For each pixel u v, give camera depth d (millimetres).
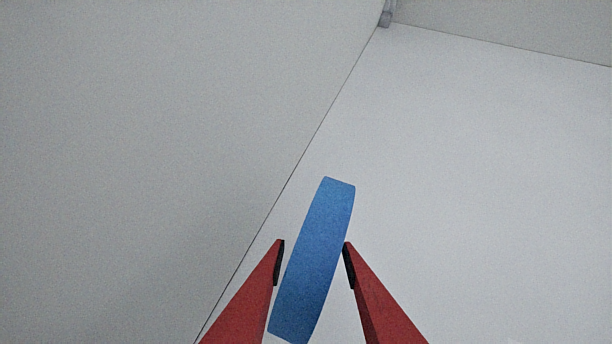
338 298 256
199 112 119
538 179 384
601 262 299
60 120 67
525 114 500
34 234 70
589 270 292
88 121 73
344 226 117
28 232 69
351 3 338
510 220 331
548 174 392
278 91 203
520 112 504
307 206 326
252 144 191
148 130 95
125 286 113
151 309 140
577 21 637
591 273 290
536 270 288
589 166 410
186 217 141
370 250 292
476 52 689
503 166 398
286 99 228
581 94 568
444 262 288
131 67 80
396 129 444
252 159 202
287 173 335
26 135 61
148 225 113
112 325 114
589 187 379
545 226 328
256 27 140
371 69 586
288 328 115
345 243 132
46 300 80
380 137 427
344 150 400
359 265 109
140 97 87
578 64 677
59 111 66
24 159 62
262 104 183
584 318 257
